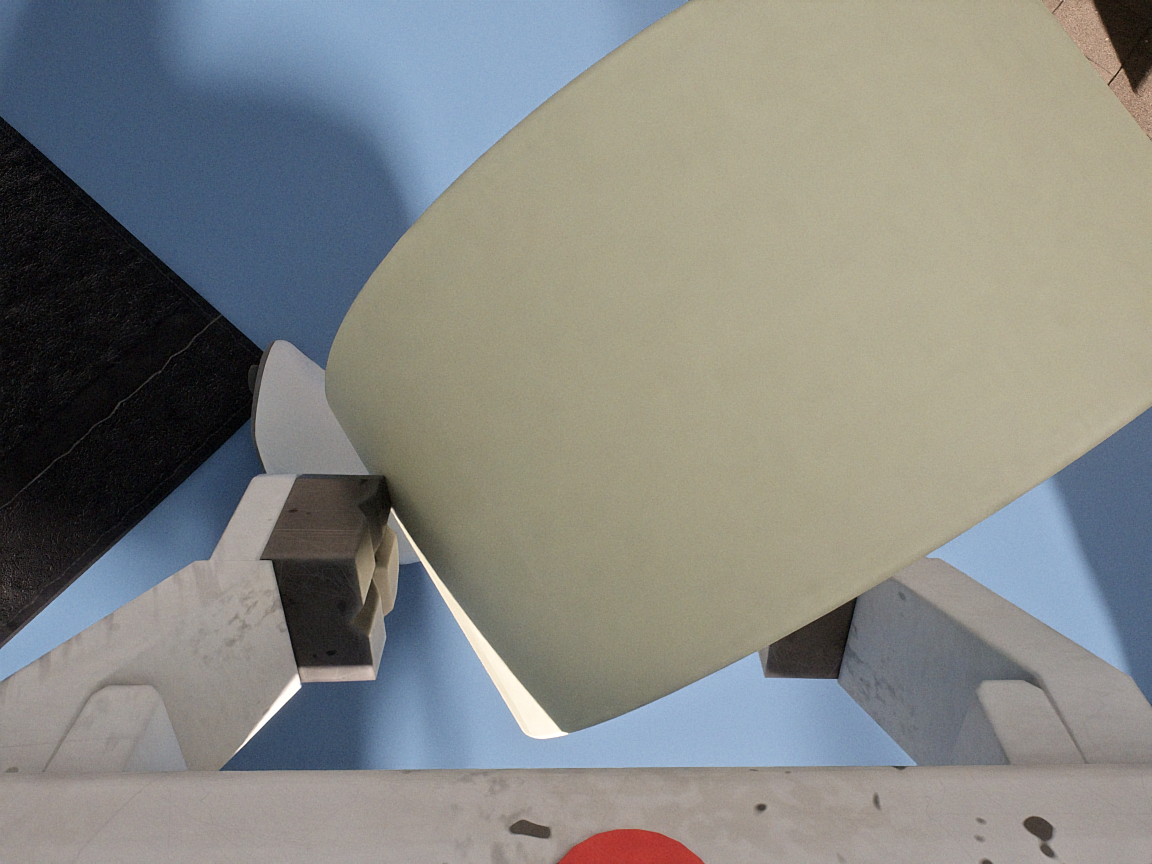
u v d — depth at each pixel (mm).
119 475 411
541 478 81
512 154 77
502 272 79
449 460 88
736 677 408
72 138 470
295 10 508
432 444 89
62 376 424
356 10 511
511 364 80
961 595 83
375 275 87
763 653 98
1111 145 81
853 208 72
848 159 73
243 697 88
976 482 69
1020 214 74
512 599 89
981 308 71
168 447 417
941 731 85
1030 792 56
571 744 393
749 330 72
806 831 53
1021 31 83
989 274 72
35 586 393
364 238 465
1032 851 52
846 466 70
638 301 75
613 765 392
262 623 88
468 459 86
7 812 54
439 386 86
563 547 81
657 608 77
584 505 79
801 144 73
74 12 495
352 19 509
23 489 406
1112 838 52
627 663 80
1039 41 84
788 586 72
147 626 78
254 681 89
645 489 76
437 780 57
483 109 496
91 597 397
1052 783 57
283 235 462
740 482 73
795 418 71
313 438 389
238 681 87
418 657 400
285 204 468
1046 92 80
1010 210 73
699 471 74
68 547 399
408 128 488
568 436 78
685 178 74
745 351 72
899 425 70
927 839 52
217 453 422
